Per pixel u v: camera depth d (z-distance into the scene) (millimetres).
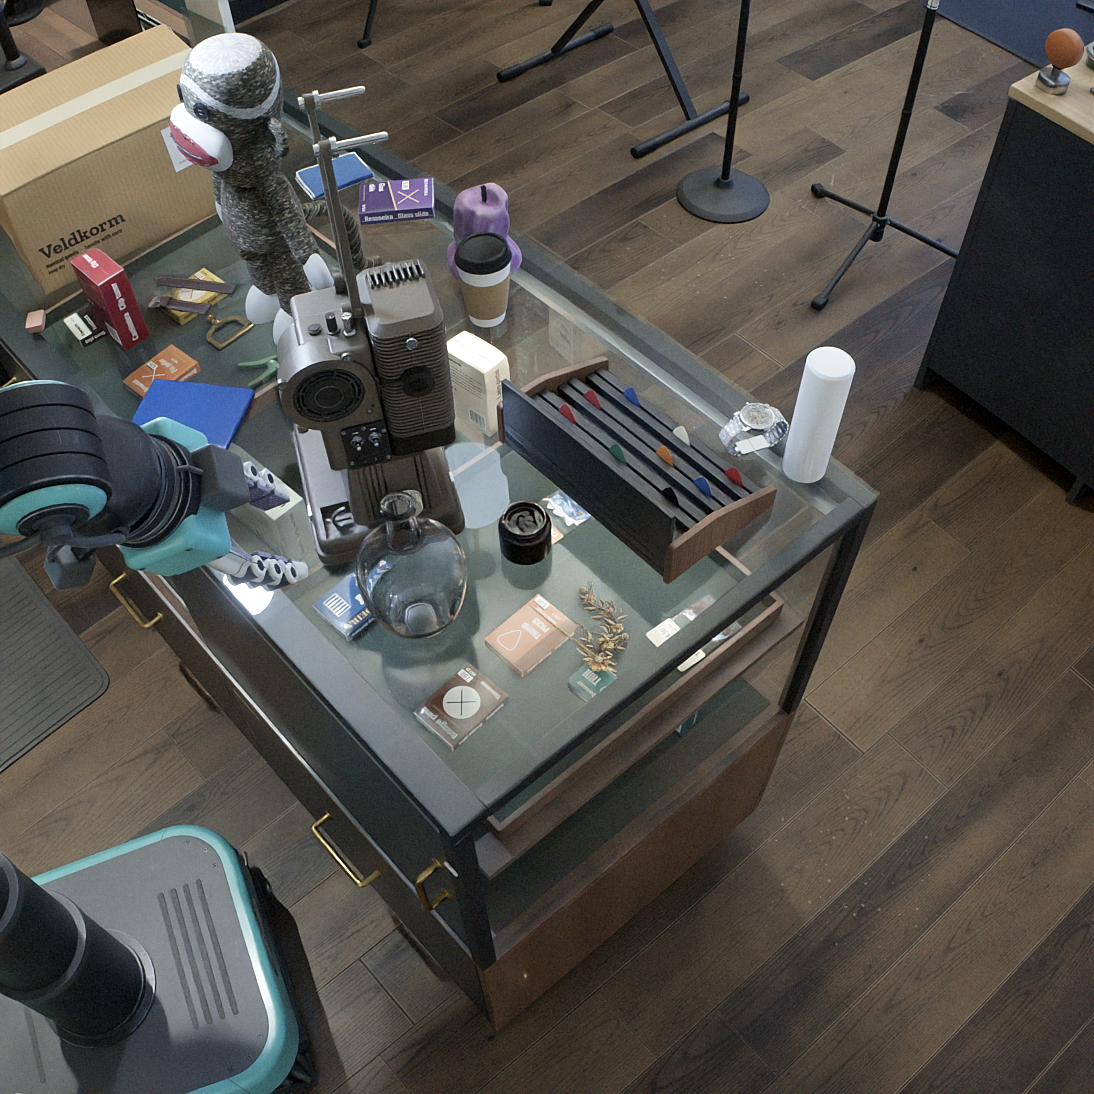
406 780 1046
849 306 2563
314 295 1005
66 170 1241
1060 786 2006
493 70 3087
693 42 3113
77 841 2081
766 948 1916
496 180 2838
